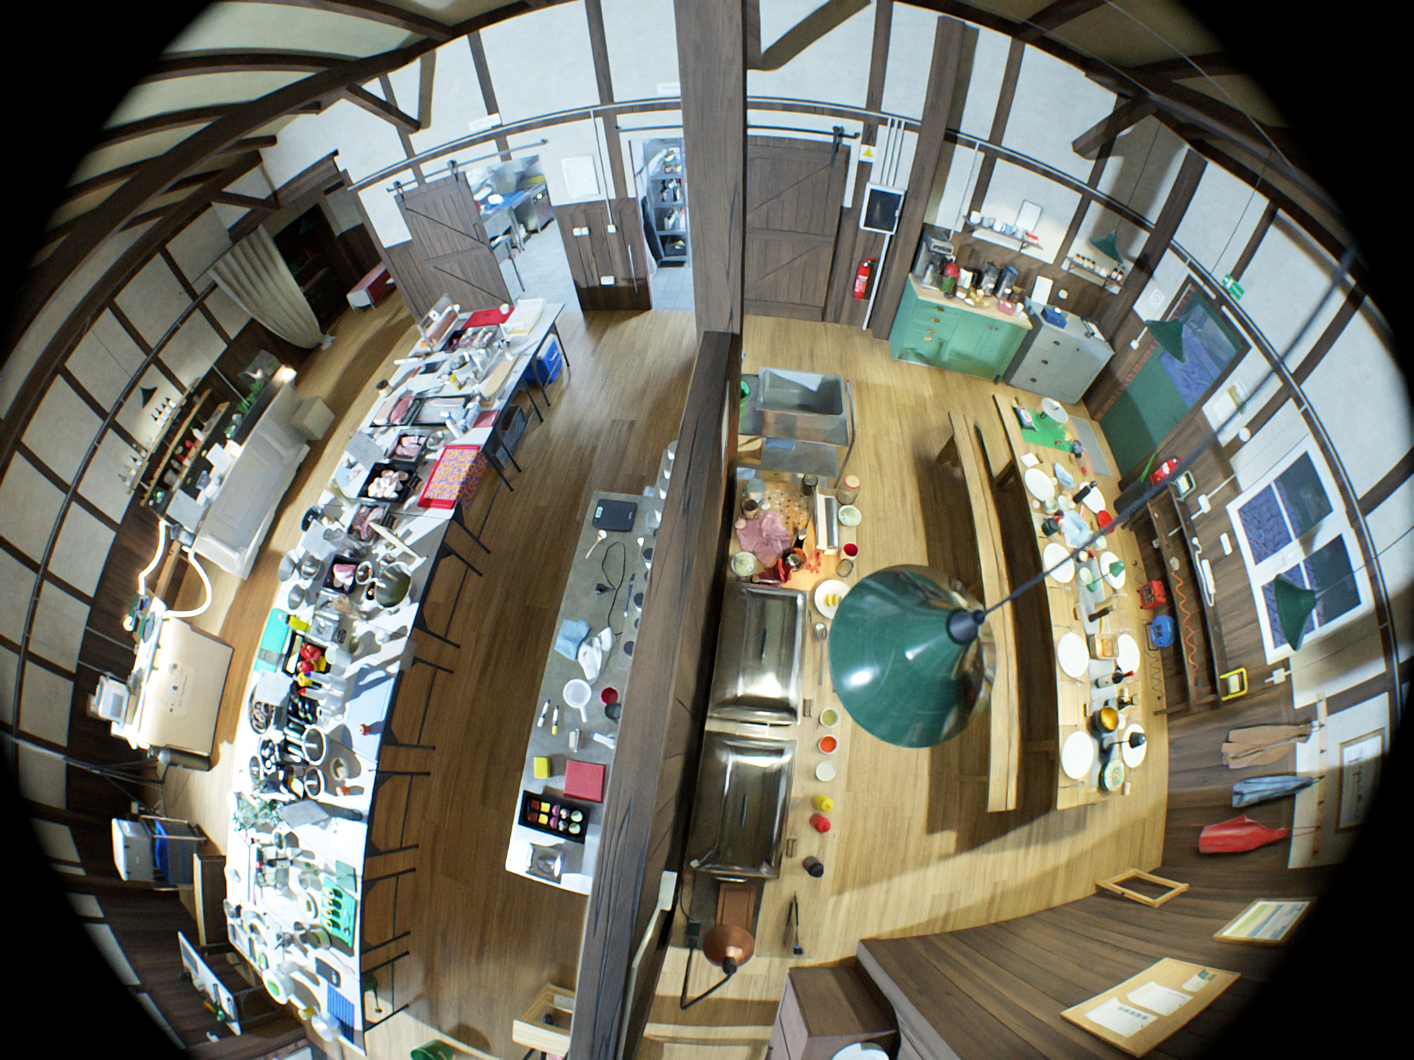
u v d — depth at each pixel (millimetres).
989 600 2361
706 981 1757
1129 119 926
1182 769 1728
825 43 1702
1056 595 2034
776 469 2713
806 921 1344
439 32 1382
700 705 2315
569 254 3935
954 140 2163
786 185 2977
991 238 2882
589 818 1546
